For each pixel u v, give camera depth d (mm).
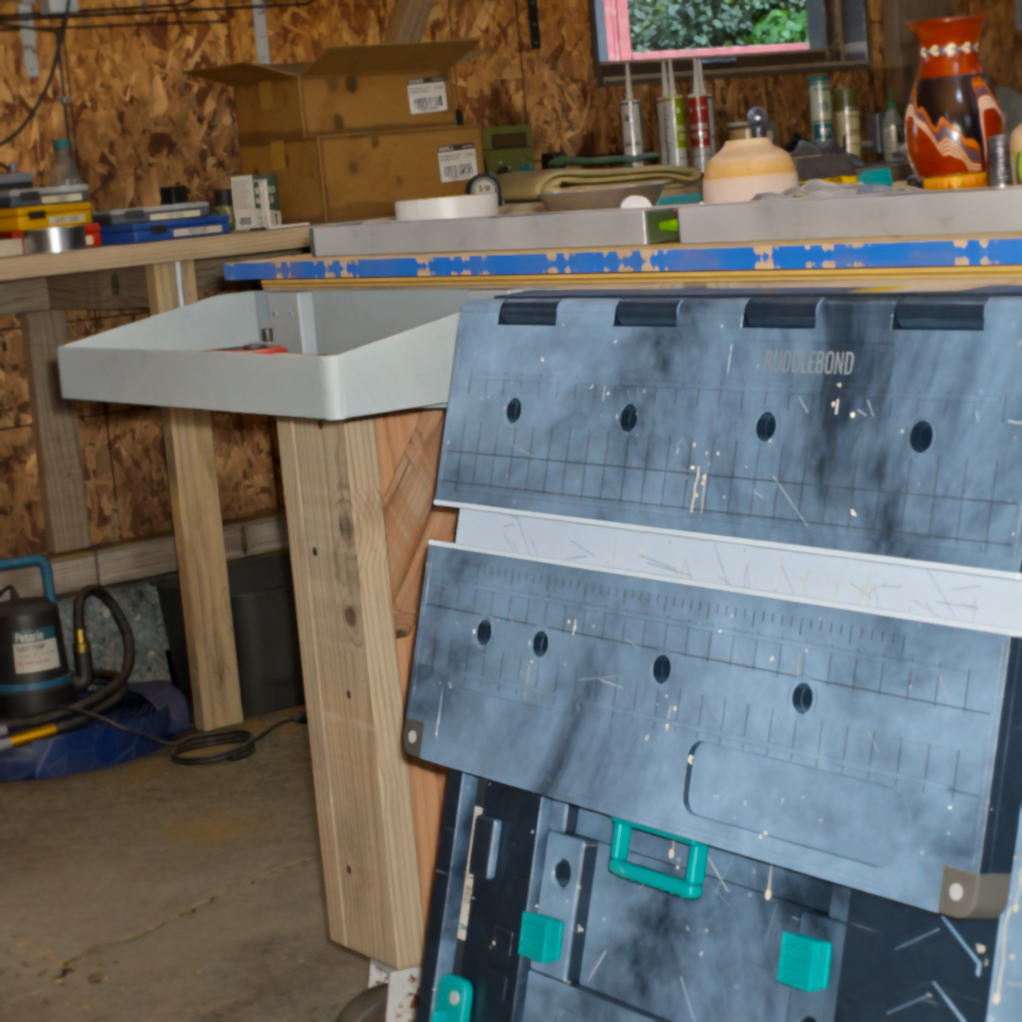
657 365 1780
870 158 6551
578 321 1871
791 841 1607
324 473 2561
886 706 1539
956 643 1494
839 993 1602
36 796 4280
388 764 2568
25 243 4433
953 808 1480
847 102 6306
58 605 4971
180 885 3652
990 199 1721
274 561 5165
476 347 1986
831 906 1627
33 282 4979
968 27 2368
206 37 5247
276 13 5354
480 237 2264
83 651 4659
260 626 4739
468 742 1931
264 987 3155
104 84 5100
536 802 1912
